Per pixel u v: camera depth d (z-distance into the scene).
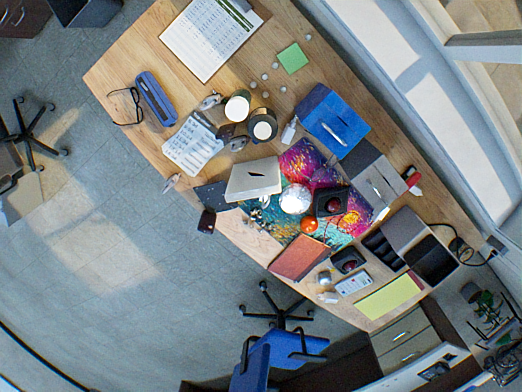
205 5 0.870
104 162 1.592
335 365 1.475
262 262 0.852
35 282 1.553
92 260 1.570
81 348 1.523
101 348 1.530
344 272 0.827
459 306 1.547
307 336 1.103
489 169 0.652
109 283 1.564
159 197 1.587
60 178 1.588
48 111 1.600
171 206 1.586
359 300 0.842
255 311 1.561
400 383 0.794
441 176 0.931
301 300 1.454
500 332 1.083
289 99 0.867
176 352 1.540
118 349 1.533
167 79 0.869
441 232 0.852
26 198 1.402
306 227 0.804
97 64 0.870
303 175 0.827
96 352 1.525
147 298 1.562
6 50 1.611
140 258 1.573
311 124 0.691
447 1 1.618
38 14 1.463
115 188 1.588
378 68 0.680
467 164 0.653
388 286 0.838
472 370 0.641
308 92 0.868
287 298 1.565
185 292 1.566
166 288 1.566
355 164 0.743
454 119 0.656
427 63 0.660
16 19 1.308
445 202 0.856
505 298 1.423
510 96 1.601
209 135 0.858
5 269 1.551
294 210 0.809
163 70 0.869
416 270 0.658
